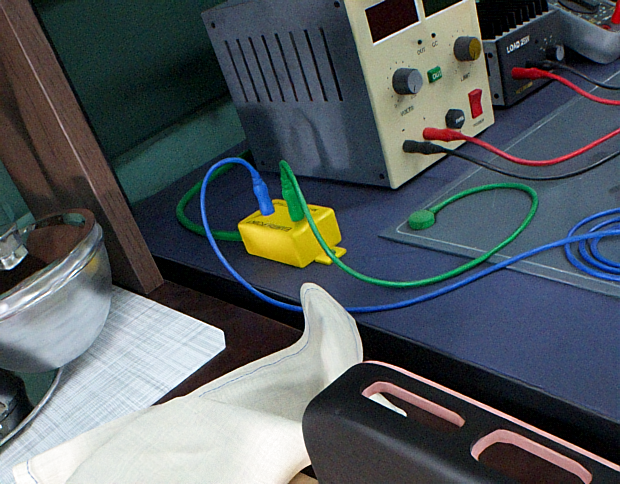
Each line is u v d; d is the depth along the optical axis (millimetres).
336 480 100
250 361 375
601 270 324
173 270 523
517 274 349
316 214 421
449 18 417
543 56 507
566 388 280
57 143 413
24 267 366
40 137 429
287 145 517
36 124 418
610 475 64
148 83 592
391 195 465
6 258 377
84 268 372
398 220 430
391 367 86
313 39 412
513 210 393
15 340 371
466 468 71
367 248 421
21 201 573
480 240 380
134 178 629
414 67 419
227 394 358
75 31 529
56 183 468
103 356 435
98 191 424
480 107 472
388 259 403
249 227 444
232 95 523
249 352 381
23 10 342
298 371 351
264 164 560
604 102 452
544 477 252
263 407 340
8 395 425
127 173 622
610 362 281
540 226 370
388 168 448
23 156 484
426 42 415
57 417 402
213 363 386
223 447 278
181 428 287
